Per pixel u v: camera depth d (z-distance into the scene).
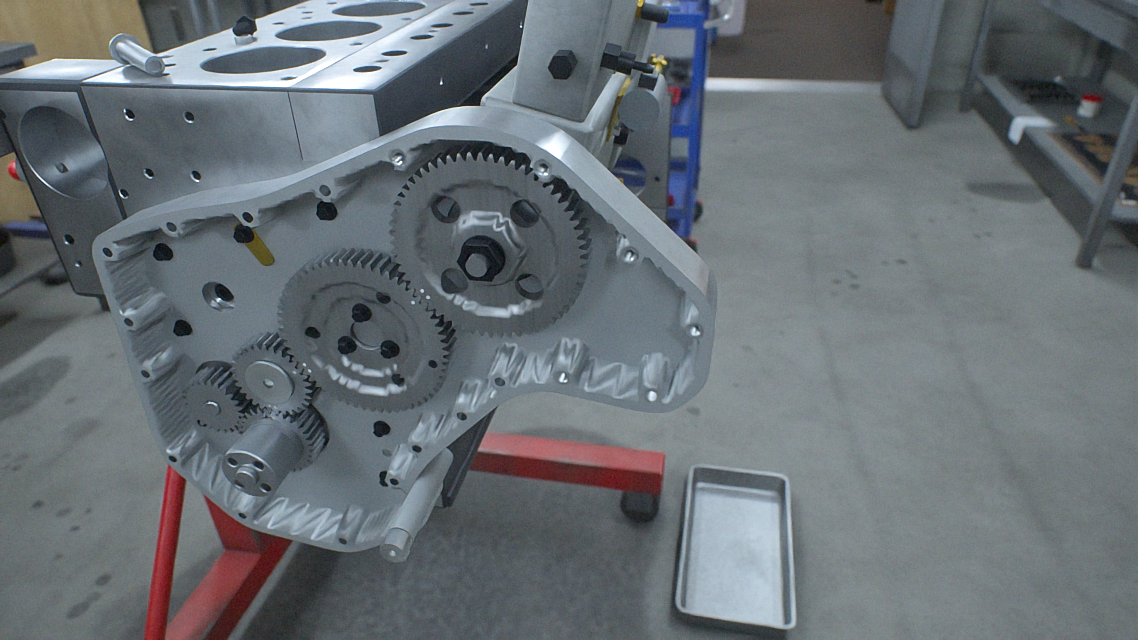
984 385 2.165
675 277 0.538
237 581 1.443
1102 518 1.733
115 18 3.367
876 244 2.937
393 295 0.612
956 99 4.513
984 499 1.794
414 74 0.627
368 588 1.633
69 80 0.621
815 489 1.840
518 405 2.156
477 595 1.608
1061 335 2.367
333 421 0.741
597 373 0.622
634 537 1.730
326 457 0.770
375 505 0.793
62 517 1.841
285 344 0.665
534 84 0.587
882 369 2.246
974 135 3.963
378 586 1.636
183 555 1.727
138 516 1.835
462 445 0.817
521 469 1.740
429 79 0.658
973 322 2.446
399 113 0.605
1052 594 1.565
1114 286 2.610
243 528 1.462
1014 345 2.329
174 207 0.615
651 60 0.832
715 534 1.728
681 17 2.377
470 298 0.605
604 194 0.525
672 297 0.590
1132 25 2.451
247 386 0.702
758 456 1.945
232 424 0.734
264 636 1.540
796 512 1.779
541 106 0.595
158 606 1.267
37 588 1.661
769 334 2.425
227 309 0.701
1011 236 2.958
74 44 3.171
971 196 3.297
